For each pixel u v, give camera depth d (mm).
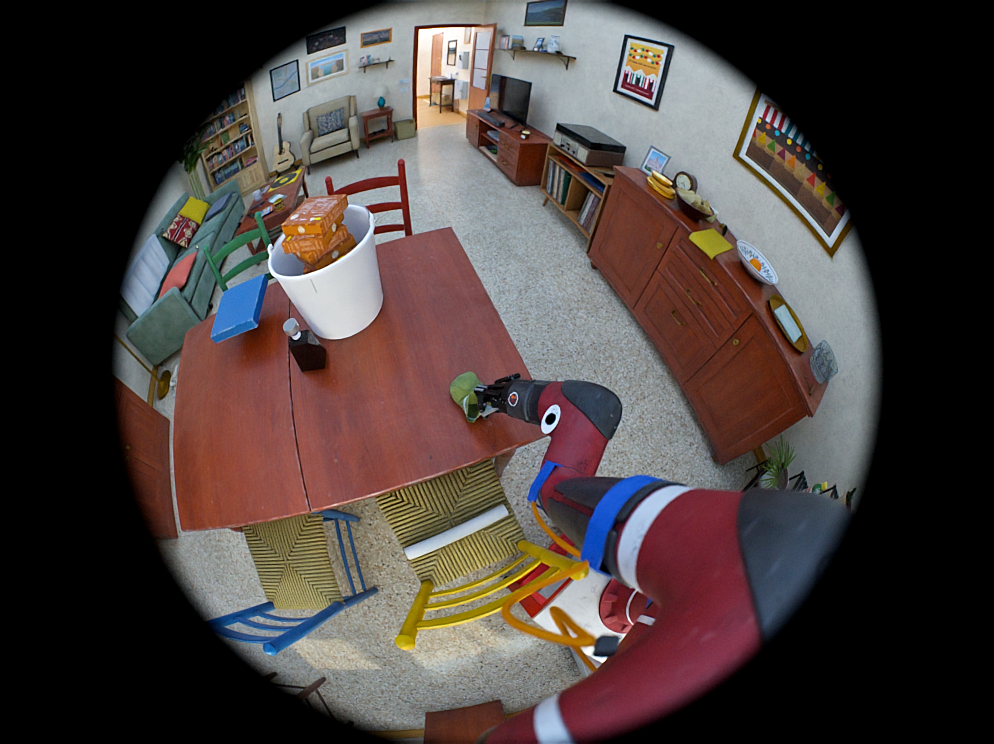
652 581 137
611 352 1838
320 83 2166
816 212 654
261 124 2180
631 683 57
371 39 1831
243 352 801
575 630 117
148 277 1122
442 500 945
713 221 1311
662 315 1656
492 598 1144
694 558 109
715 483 1453
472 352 862
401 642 345
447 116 4192
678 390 1746
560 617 143
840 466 768
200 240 1694
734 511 112
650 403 1687
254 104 1768
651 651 70
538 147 2380
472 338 884
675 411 1673
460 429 754
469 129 3123
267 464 647
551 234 2366
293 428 709
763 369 1055
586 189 2132
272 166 2958
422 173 2820
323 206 599
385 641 960
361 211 738
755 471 1486
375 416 750
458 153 3149
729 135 940
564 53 1600
